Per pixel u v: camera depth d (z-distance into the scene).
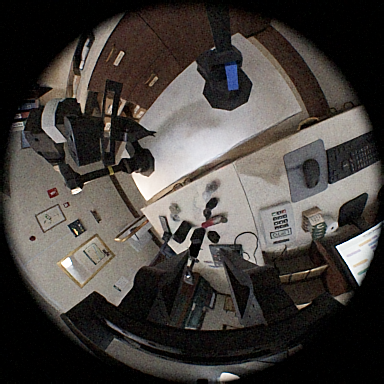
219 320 2.017
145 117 0.436
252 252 0.420
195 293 2.022
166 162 0.513
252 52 0.134
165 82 0.614
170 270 0.058
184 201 0.446
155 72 0.465
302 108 0.416
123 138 0.133
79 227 1.120
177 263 0.070
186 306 1.601
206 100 0.305
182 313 1.434
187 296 1.884
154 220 0.637
